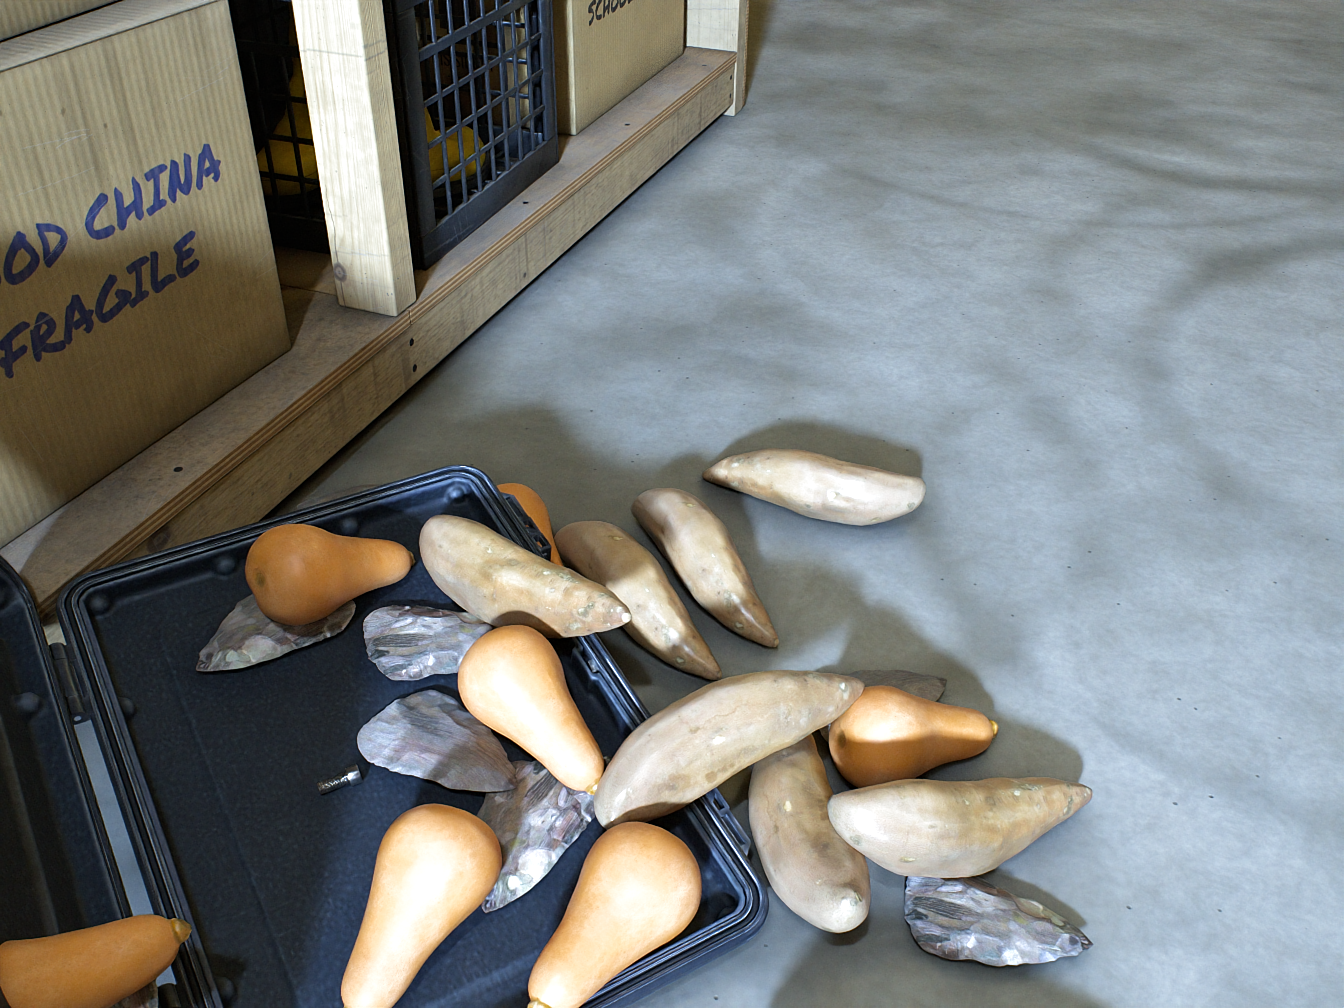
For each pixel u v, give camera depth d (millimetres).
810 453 1060
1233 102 2045
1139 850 785
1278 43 2346
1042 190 1712
